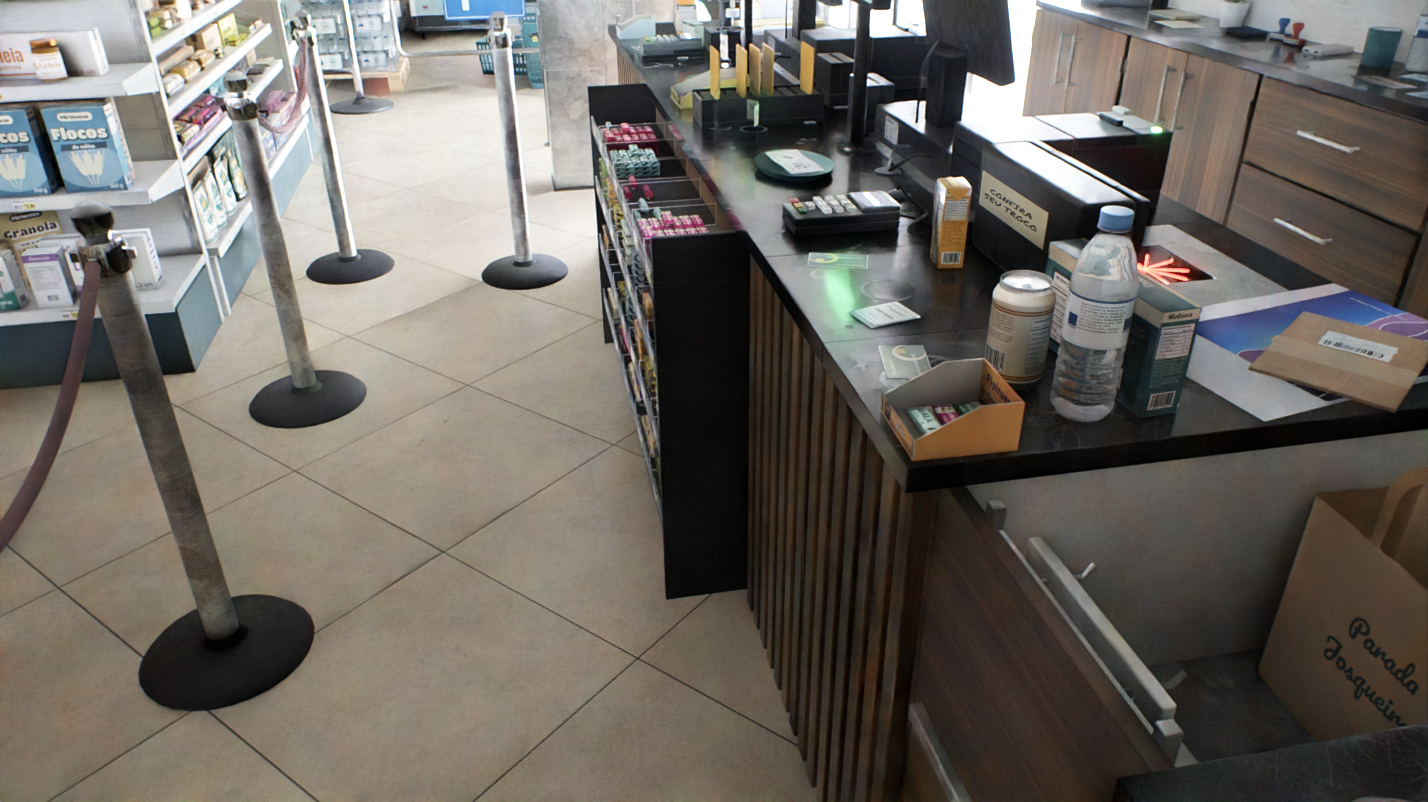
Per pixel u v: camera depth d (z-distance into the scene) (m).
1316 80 2.674
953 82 1.830
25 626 2.168
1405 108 2.416
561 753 1.854
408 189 4.906
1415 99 2.439
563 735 1.891
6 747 1.877
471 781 1.800
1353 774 0.661
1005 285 1.079
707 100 2.139
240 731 1.906
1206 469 1.068
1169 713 0.769
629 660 2.063
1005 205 1.416
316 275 3.864
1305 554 1.087
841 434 1.275
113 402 3.041
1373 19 2.924
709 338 1.780
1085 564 1.100
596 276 3.894
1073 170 1.347
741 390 1.843
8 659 2.081
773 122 2.189
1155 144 1.623
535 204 4.678
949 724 1.072
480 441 2.825
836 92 2.310
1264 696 1.153
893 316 1.293
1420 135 2.386
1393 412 1.075
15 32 2.875
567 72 4.607
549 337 3.416
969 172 1.657
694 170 2.282
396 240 4.267
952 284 1.396
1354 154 2.580
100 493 2.613
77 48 2.882
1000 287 1.089
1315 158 2.707
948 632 1.048
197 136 3.639
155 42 3.363
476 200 4.738
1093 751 0.778
